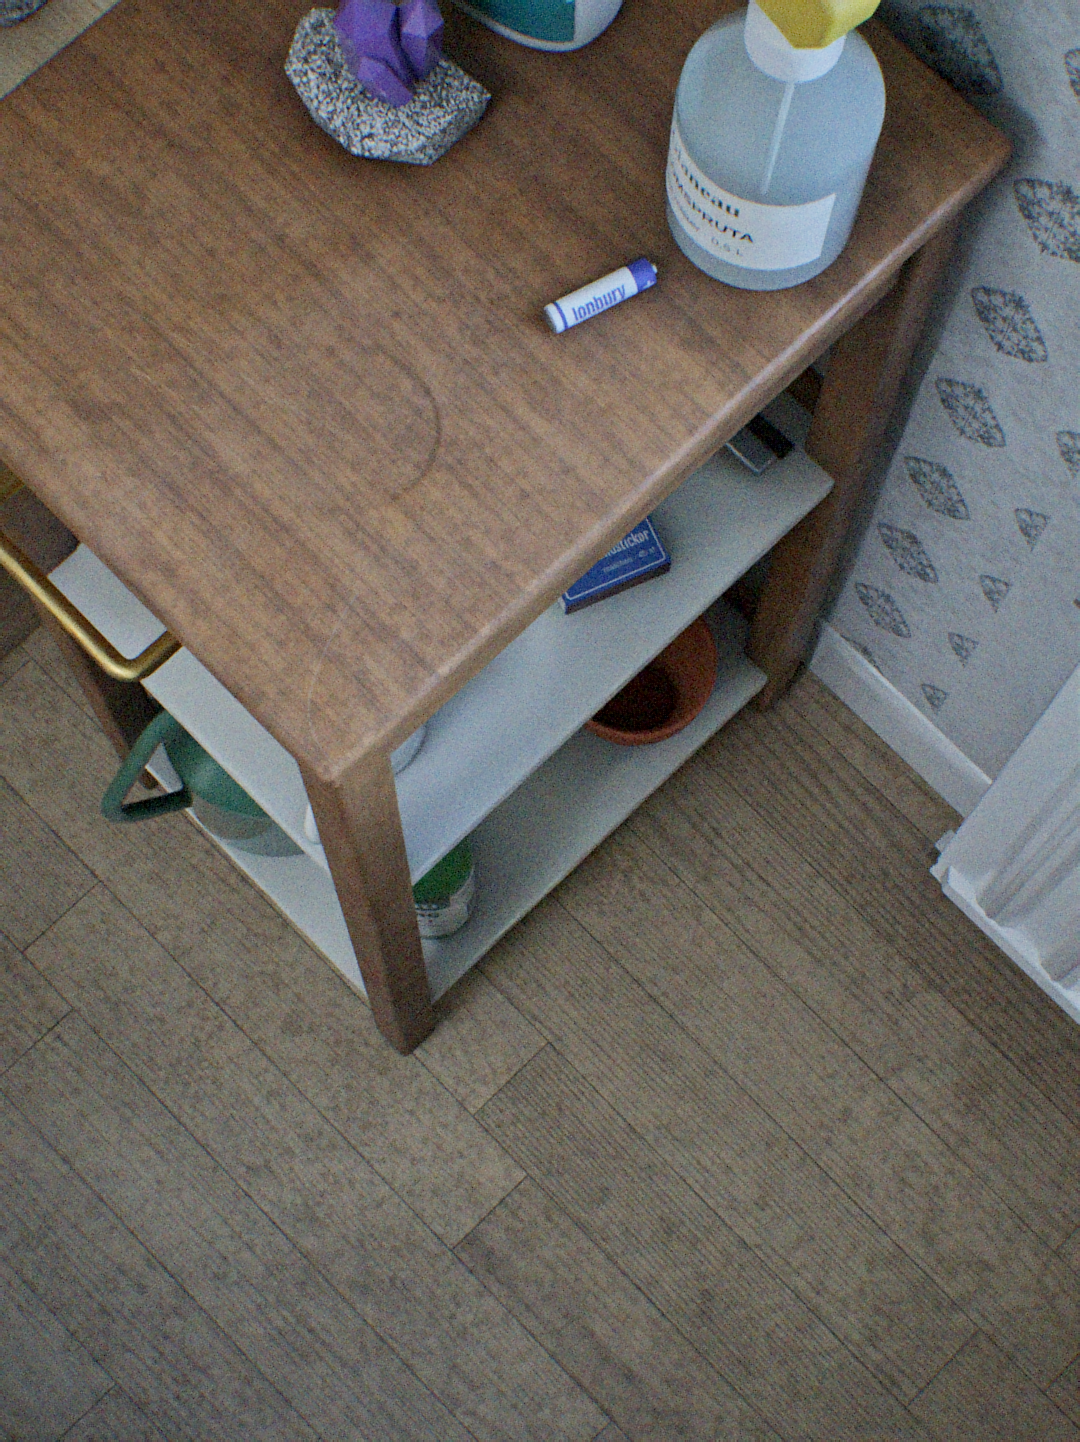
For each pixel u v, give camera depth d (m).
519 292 0.975
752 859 1.679
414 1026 1.565
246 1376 1.589
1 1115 1.627
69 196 0.981
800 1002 1.655
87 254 0.975
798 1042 1.649
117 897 1.664
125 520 0.948
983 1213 1.624
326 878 1.589
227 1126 1.628
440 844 1.247
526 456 0.958
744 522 1.292
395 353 0.967
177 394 0.961
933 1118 1.638
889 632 1.566
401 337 0.969
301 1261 1.608
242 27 1.001
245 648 0.937
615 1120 1.634
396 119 0.973
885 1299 1.609
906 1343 1.602
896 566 1.478
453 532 0.950
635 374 0.967
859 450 1.263
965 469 1.307
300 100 0.993
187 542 0.947
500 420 0.961
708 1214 1.620
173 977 1.652
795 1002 1.655
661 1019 1.651
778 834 1.683
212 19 1.001
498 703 1.266
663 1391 1.592
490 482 0.955
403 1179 1.622
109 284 0.972
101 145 0.987
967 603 1.435
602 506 0.953
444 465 0.956
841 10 0.808
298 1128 1.629
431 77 0.977
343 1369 1.592
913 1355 1.600
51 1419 1.581
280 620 0.940
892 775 1.695
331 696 0.933
